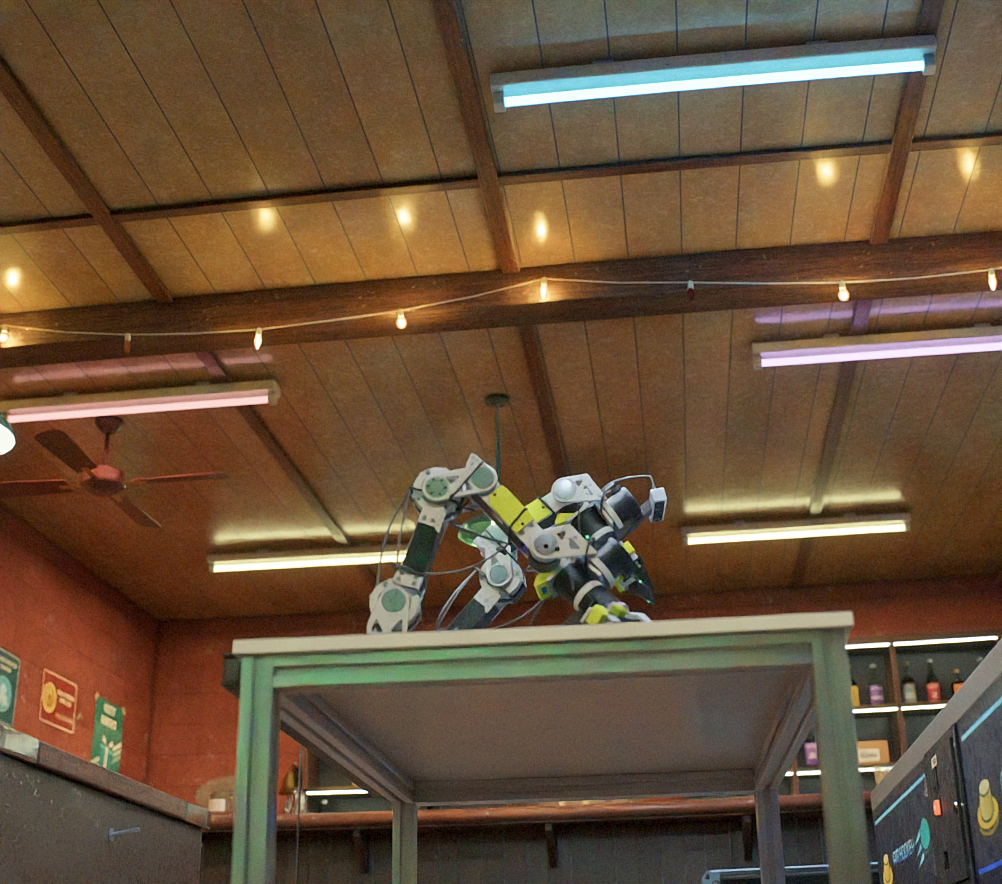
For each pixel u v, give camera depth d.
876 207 4.447
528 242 4.617
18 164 4.111
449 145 4.088
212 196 4.310
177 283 4.818
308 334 4.888
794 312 5.117
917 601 8.315
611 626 1.645
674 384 5.687
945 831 2.522
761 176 4.271
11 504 6.855
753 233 4.588
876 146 4.096
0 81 3.702
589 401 5.829
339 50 3.666
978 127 4.038
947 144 4.089
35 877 2.645
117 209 4.363
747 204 4.420
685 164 4.173
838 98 3.903
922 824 2.825
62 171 4.117
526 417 5.972
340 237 4.560
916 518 7.323
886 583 8.385
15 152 4.052
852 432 6.200
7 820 2.552
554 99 3.726
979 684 2.228
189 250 4.612
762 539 7.591
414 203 4.379
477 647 1.663
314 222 4.469
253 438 6.127
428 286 4.785
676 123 4.006
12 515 6.977
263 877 1.578
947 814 2.495
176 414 5.866
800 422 6.082
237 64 3.707
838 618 1.619
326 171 4.199
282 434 6.091
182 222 4.447
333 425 6.010
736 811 5.591
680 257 4.701
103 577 8.021
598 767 2.522
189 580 8.100
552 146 4.104
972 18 3.579
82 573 7.795
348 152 4.109
